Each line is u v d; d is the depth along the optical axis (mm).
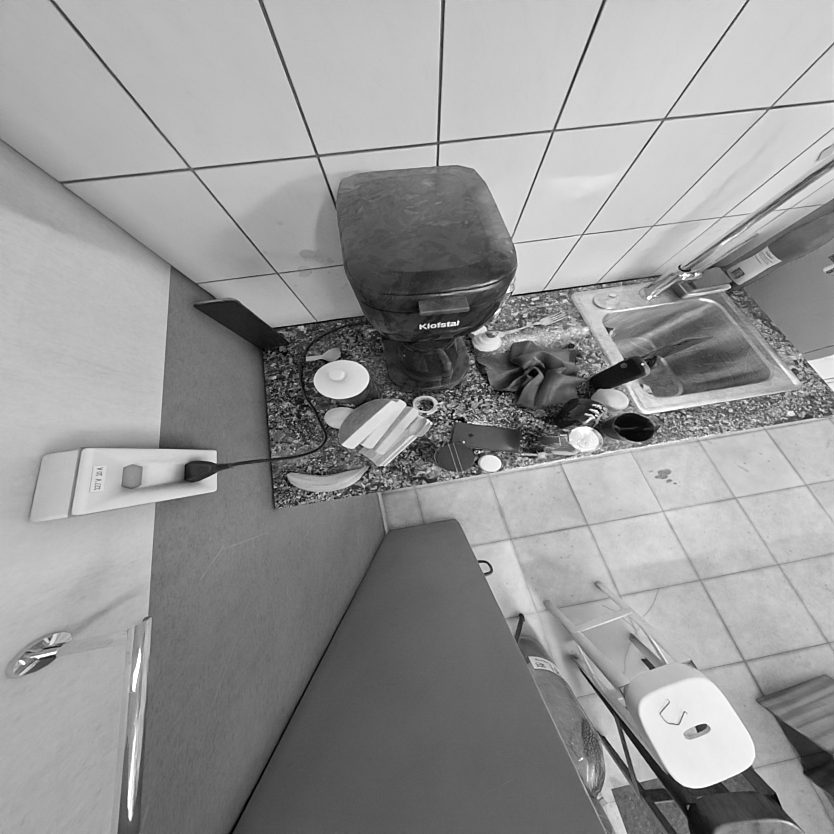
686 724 652
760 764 940
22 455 182
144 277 316
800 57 249
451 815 229
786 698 979
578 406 423
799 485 1260
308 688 390
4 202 209
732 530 1196
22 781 148
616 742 961
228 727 267
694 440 1337
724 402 490
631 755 950
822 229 436
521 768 254
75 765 167
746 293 575
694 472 1283
